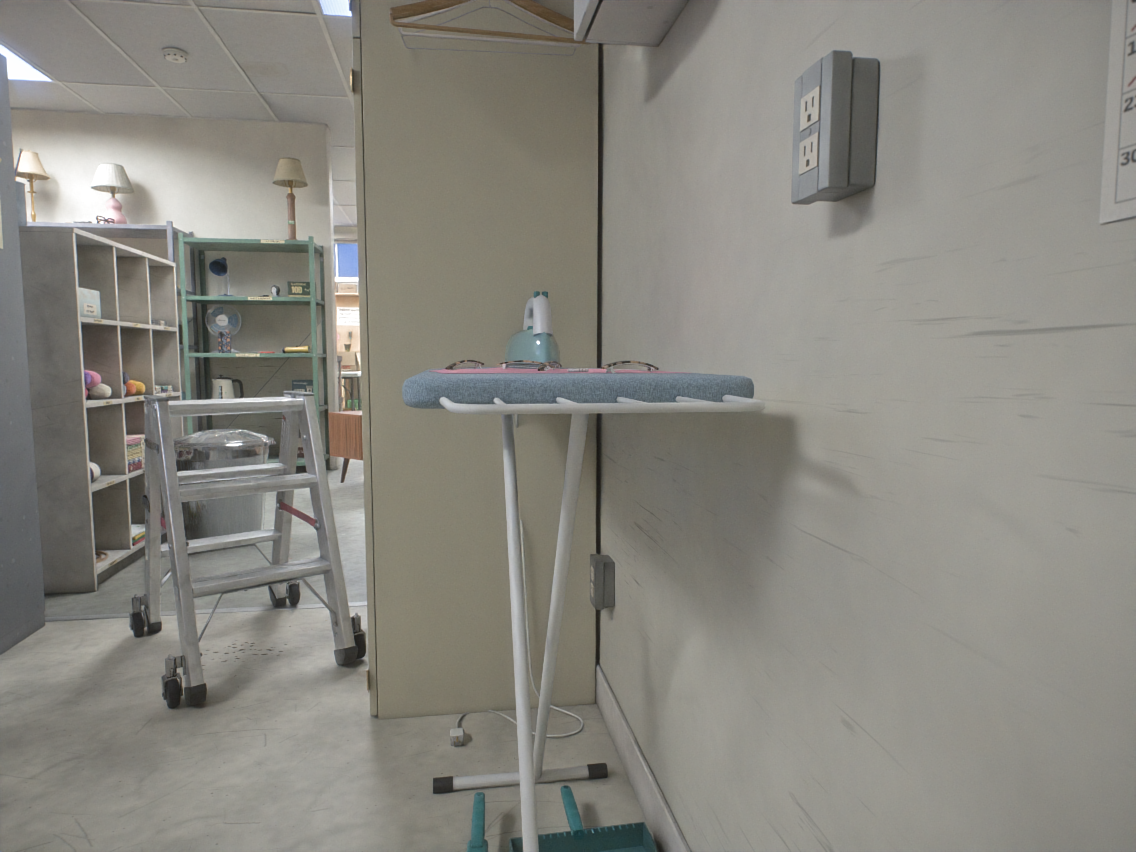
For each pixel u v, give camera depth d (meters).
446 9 1.533
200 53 4.283
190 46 4.187
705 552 1.078
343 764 1.586
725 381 0.735
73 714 1.807
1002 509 0.495
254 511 3.463
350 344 9.799
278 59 4.370
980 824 0.519
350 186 7.586
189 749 1.646
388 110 1.650
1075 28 0.431
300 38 4.084
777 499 0.837
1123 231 0.403
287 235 5.601
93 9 3.743
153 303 3.599
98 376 2.890
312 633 2.345
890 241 0.616
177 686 1.825
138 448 3.200
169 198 5.447
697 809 1.130
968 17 0.520
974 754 0.524
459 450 1.749
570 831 1.287
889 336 0.619
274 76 4.633
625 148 1.525
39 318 2.642
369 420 1.712
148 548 2.238
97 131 5.329
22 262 2.616
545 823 1.385
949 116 0.541
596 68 1.713
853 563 0.680
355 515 4.118
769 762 0.868
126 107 5.198
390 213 1.672
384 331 1.695
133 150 5.378
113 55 4.309
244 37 4.071
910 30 0.585
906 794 0.604
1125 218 0.401
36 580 2.358
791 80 0.788
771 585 0.856
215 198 5.497
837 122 0.621
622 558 1.606
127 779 1.527
